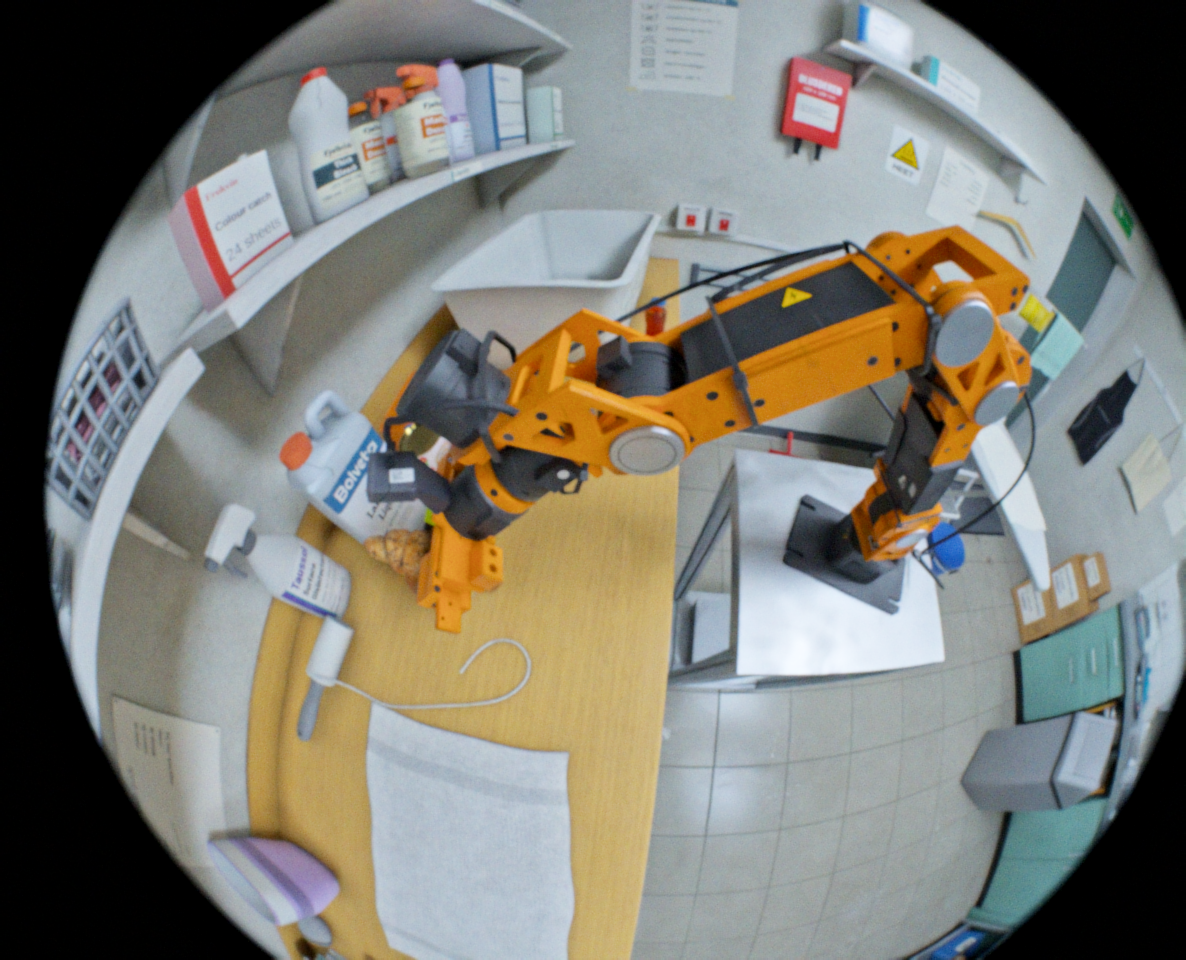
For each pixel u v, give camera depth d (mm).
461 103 321
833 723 1082
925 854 612
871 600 418
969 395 139
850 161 611
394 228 505
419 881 221
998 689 1009
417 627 436
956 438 182
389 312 592
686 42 369
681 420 183
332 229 176
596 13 275
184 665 160
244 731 234
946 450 195
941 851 586
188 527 208
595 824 311
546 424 174
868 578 415
